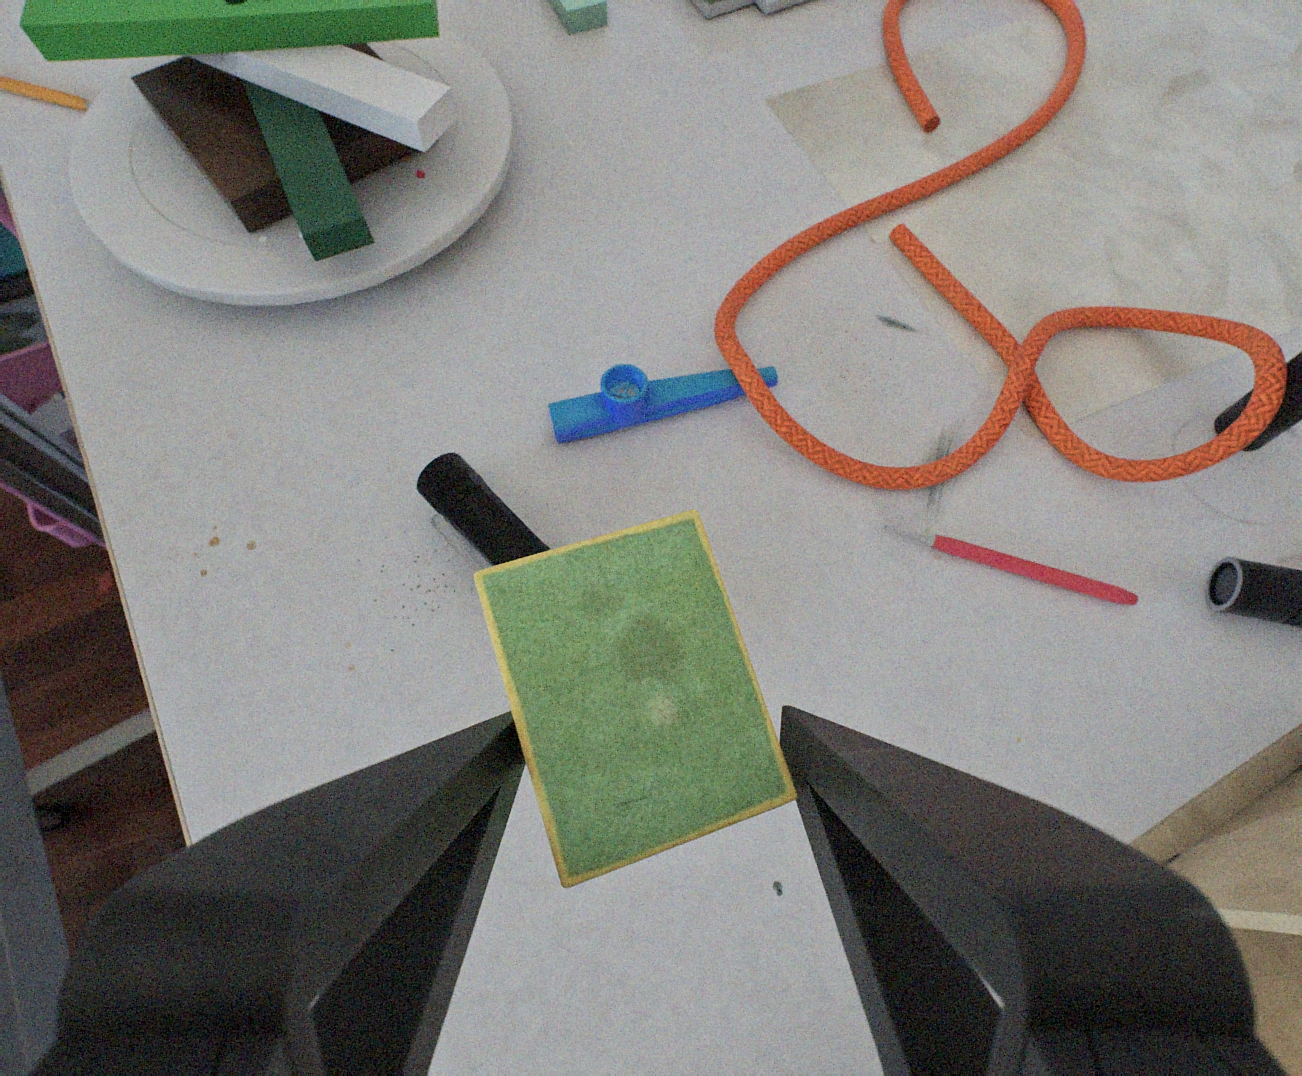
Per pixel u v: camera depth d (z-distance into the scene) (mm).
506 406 385
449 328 406
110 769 1121
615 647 124
